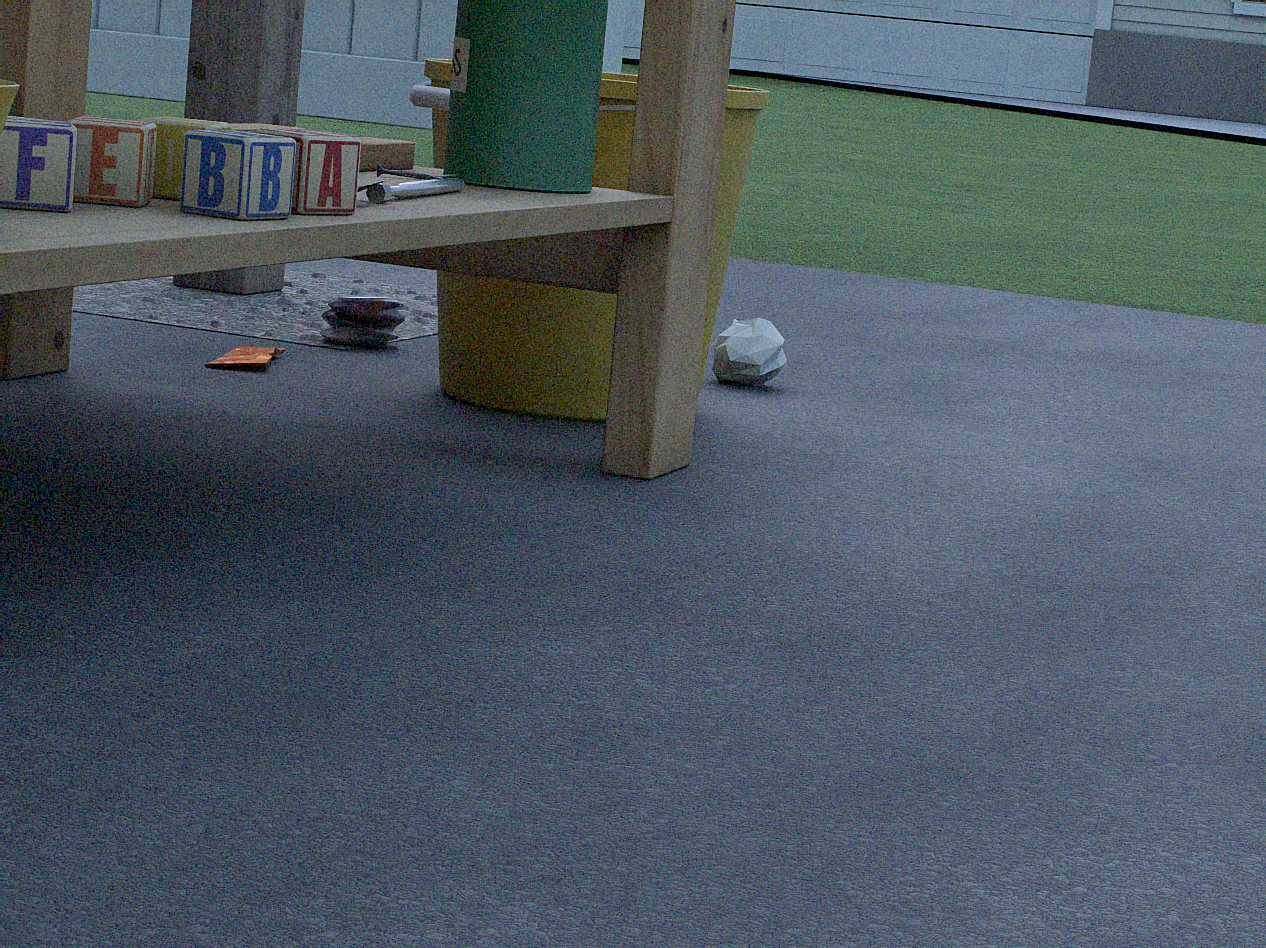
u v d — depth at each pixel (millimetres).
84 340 2339
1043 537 1823
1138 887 1062
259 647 1314
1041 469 2125
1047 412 2472
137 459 1790
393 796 1090
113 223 1271
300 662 1292
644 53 1860
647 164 1869
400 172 1778
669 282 1876
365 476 1808
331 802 1073
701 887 1012
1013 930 995
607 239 1938
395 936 927
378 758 1142
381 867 999
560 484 1849
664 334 1882
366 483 1783
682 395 1937
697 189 1902
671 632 1432
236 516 1631
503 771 1141
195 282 2796
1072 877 1067
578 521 1720
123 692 1207
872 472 2029
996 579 1661
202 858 989
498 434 2040
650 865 1032
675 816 1099
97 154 1359
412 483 1799
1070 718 1326
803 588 1579
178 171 1429
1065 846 1109
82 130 1356
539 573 1550
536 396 2138
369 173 1800
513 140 1763
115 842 998
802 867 1048
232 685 1238
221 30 2751
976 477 2053
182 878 965
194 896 947
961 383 2627
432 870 1001
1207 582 1717
